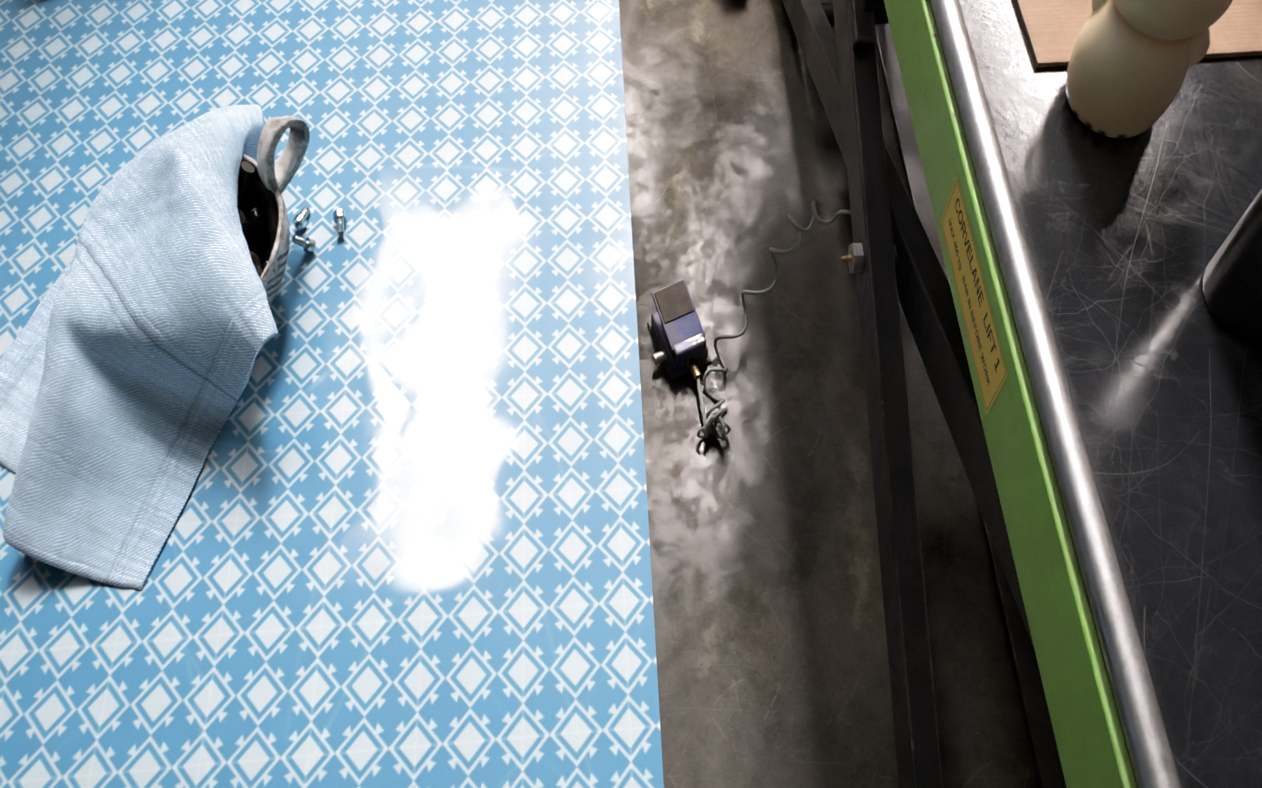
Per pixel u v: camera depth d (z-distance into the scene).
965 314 0.690
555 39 0.835
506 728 0.574
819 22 1.616
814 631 1.379
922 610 1.081
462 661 0.592
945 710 1.327
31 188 0.766
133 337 0.619
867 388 1.175
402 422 0.667
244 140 0.694
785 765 1.297
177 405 0.656
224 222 0.631
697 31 1.932
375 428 0.665
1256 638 0.530
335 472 0.650
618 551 0.623
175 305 0.616
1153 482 0.573
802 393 1.554
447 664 0.591
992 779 1.286
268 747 0.570
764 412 1.539
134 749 0.570
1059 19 0.744
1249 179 0.677
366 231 0.743
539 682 0.586
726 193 1.743
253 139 0.716
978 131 0.670
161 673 0.590
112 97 0.810
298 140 0.695
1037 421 0.587
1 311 0.713
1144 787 0.481
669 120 1.824
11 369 0.686
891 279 1.140
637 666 0.589
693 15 1.953
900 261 1.154
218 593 0.613
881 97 1.846
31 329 0.702
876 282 1.140
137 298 0.621
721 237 1.698
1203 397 0.599
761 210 1.724
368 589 0.613
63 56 0.833
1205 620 0.535
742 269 1.666
